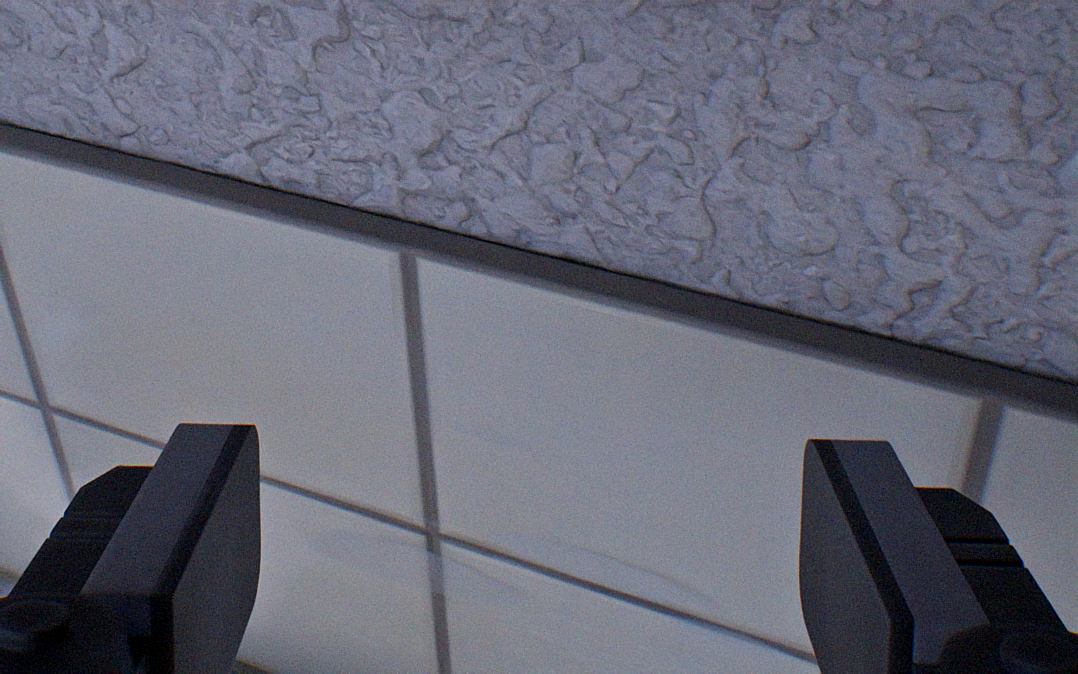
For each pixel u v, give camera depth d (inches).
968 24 10.03
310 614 17.17
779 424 12.24
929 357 11.52
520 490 14.19
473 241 12.98
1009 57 10.05
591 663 15.35
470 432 14.01
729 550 13.42
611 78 11.55
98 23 13.66
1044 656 4.21
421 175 13.03
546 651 15.57
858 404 11.75
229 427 5.98
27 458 17.86
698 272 12.32
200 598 5.11
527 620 15.39
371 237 13.11
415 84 12.45
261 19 12.77
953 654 4.32
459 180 12.87
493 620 15.65
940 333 11.63
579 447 13.47
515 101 12.10
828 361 11.63
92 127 14.55
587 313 12.44
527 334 12.90
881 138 10.84
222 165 14.07
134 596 4.71
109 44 13.76
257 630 17.91
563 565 14.59
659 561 13.93
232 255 13.99
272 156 13.70
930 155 10.74
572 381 13.00
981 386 11.23
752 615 13.81
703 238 12.09
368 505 15.41
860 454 5.73
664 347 12.29
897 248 11.34
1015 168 10.51
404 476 14.85
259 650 18.17
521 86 11.98
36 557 5.23
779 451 12.42
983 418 11.30
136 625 4.73
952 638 4.40
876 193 11.13
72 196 14.51
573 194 12.41
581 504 13.93
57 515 18.36
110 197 14.27
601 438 13.27
